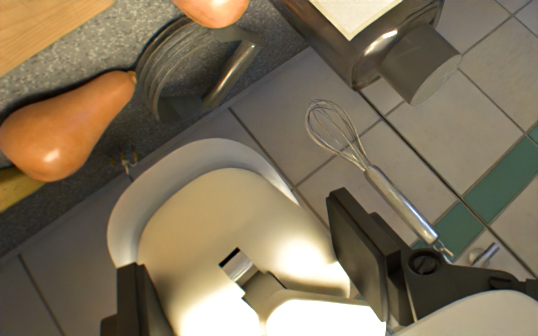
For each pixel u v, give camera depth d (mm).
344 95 595
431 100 610
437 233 470
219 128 551
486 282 115
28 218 431
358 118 583
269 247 123
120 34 353
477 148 587
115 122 429
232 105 567
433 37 193
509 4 708
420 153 574
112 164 450
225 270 114
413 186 552
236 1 336
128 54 376
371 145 569
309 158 550
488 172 576
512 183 571
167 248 123
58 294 441
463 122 601
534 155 594
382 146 570
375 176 485
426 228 468
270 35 523
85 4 284
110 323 106
